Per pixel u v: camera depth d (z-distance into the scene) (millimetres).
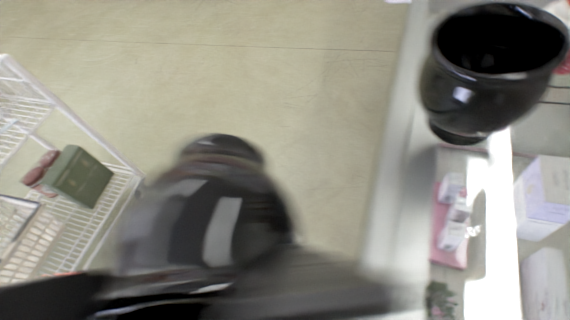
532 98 223
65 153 1218
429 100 257
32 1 3150
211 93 1820
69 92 2127
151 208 124
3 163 917
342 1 2055
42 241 1273
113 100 1977
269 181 149
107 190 1574
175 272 106
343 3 2041
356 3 2011
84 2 2886
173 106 1826
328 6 2057
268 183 147
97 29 2545
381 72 1631
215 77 1894
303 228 1249
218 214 121
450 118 250
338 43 1831
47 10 2954
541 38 235
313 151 1445
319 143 1463
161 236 116
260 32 2055
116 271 118
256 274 115
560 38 219
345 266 52
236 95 1766
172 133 1703
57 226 1250
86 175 1270
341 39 1845
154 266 110
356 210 1245
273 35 2007
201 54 2056
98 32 2514
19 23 2919
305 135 1506
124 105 1926
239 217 123
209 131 1654
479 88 220
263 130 1579
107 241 1407
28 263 1228
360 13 1945
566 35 215
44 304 103
